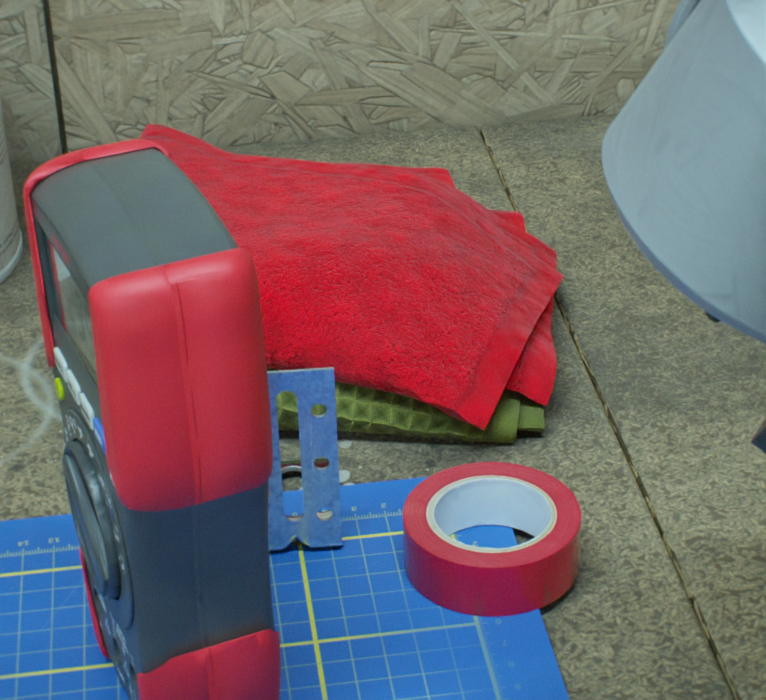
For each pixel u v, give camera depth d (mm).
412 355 639
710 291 281
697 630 561
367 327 642
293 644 555
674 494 622
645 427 658
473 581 557
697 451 644
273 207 701
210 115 872
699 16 281
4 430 667
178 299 429
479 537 599
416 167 849
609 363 696
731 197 273
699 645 555
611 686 540
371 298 648
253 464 458
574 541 568
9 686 542
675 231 280
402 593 575
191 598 484
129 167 477
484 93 887
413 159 856
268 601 496
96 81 855
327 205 702
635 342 709
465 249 688
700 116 274
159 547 469
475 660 547
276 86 870
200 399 442
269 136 882
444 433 647
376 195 708
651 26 881
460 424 645
